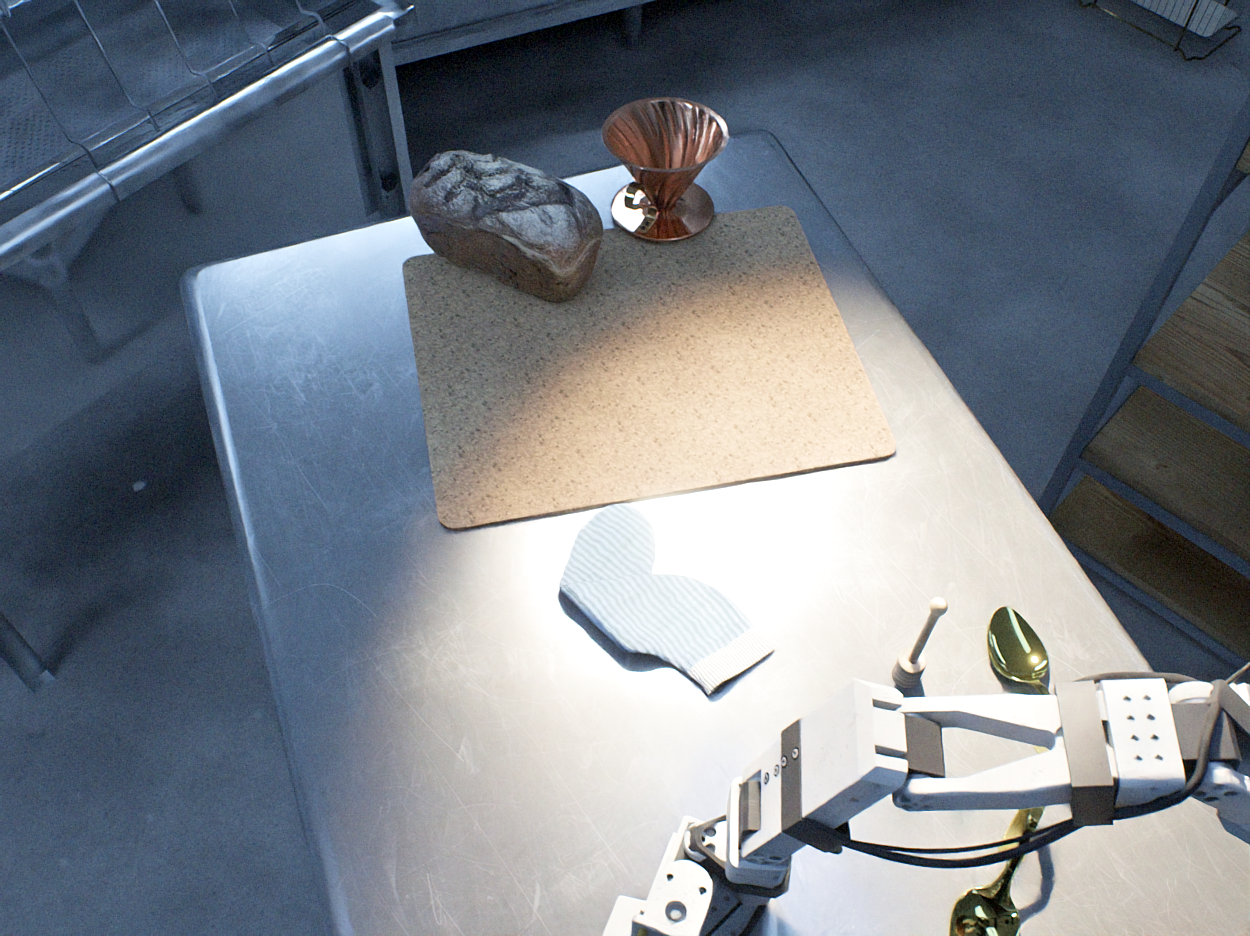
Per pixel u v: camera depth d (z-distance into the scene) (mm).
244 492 947
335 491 948
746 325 1054
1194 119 2679
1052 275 2374
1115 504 1966
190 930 1609
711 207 1140
